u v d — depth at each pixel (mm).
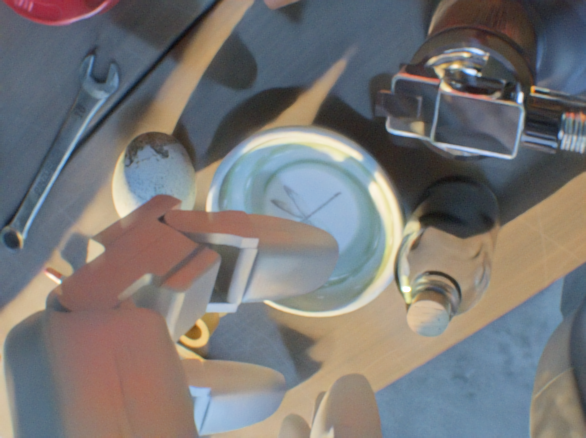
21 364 161
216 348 449
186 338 372
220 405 252
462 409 1433
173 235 210
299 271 232
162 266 196
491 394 1403
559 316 1304
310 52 365
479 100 214
